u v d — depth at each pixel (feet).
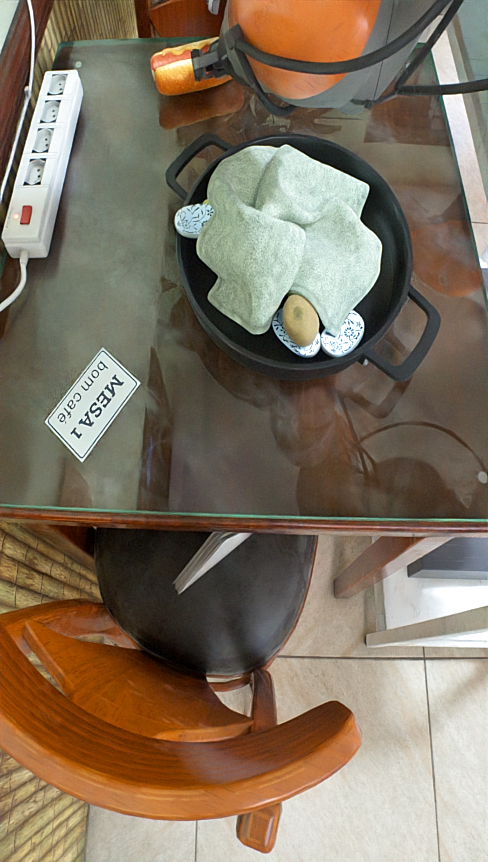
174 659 2.366
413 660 3.753
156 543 2.502
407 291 1.660
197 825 3.397
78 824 3.218
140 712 1.539
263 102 1.331
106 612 2.537
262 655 2.348
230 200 1.570
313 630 3.855
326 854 3.312
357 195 1.850
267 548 2.485
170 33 2.944
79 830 3.237
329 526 1.578
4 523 2.207
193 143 1.951
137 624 2.389
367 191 1.855
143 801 1.037
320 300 1.596
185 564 2.462
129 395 1.713
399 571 3.522
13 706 1.156
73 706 1.330
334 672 3.742
